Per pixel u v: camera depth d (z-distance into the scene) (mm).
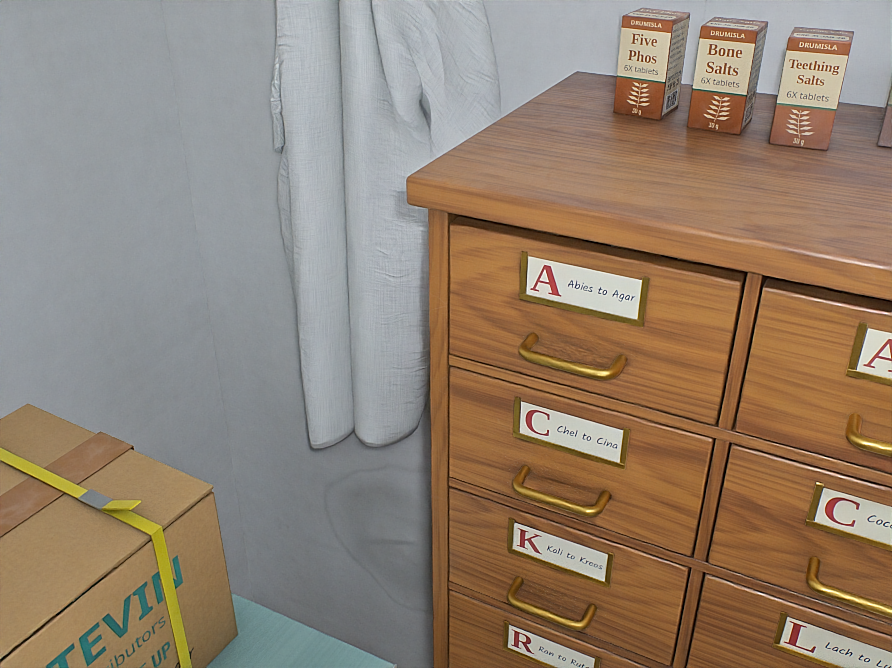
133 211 1218
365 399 1145
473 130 998
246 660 906
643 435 685
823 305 573
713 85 742
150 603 797
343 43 974
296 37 955
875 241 560
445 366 749
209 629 886
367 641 1615
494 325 705
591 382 686
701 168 678
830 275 548
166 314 1325
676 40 765
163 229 1278
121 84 1148
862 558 643
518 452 754
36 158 1059
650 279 623
